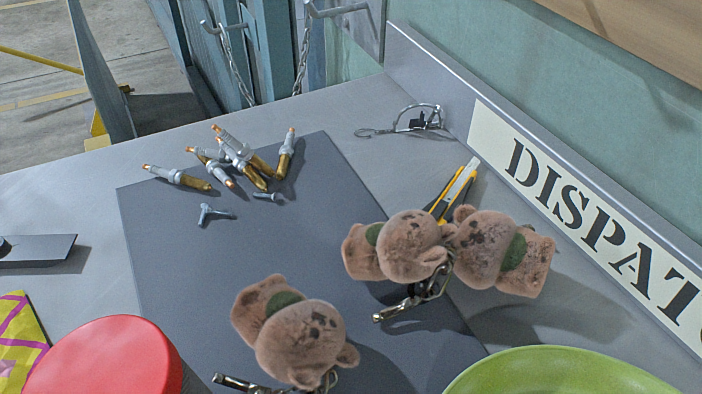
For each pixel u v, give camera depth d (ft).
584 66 1.303
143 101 7.110
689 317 1.142
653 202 1.246
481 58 1.665
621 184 1.316
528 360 1.096
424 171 1.654
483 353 1.171
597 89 1.289
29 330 1.200
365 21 2.276
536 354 1.095
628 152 1.265
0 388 1.094
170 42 7.733
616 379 1.079
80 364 0.819
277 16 2.728
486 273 1.210
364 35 2.330
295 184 1.593
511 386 1.089
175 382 0.806
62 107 7.003
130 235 1.438
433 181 1.618
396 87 2.027
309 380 0.977
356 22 2.362
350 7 2.174
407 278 1.194
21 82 7.483
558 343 1.201
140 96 7.203
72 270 1.361
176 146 1.752
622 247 1.254
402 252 1.165
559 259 1.386
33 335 1.192
